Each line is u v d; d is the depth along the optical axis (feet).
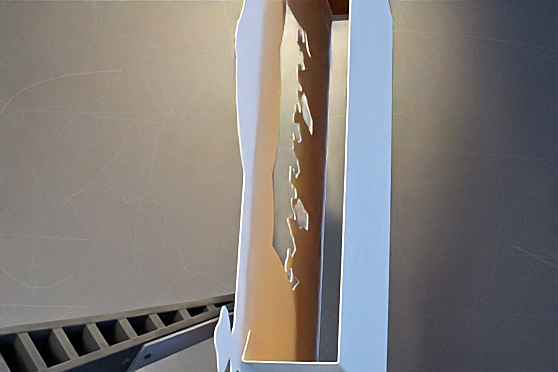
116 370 0.963
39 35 1.778
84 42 1.770
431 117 1.698
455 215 1.615
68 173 1.651
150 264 1.578
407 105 1.709
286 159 1.662
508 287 1.558
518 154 1.666
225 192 1.634
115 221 1.611
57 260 1.581
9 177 1.648
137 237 1.599
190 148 1.671
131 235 1.600
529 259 1.579
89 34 1.778
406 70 1.741
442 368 1.499
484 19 1.792
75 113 1.703
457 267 1.574
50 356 0.918
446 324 1.531
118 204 1.625
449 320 1.534
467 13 1.798
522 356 1.507
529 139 1.679
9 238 1.598
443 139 1.678
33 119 1.698
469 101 1.712
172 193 1.634
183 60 1.751
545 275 1.567
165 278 1.567
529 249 1.587
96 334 0.925
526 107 1.707
